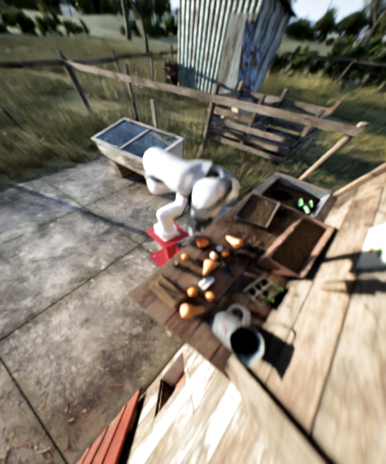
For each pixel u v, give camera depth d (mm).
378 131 4313
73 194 2112
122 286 1408
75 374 1044
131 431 720
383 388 235
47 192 2109
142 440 633
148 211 1993
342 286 443
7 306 1265
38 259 1522
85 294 1351
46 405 954
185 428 513
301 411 287
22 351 1101
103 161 2648
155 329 1222
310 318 439
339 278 476
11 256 1527
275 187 1215
